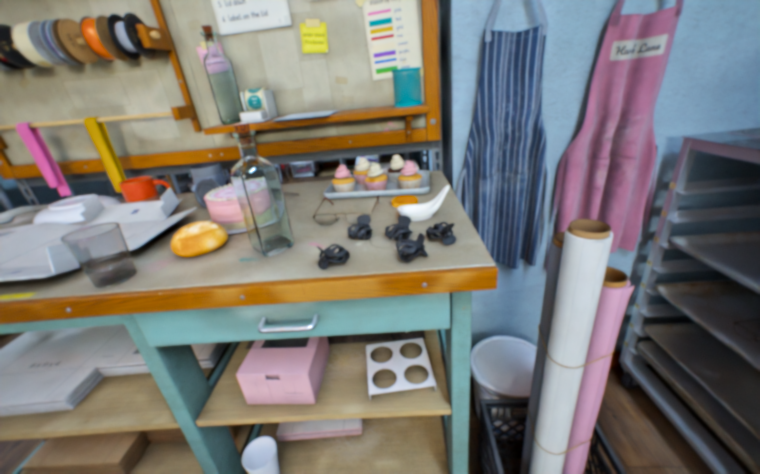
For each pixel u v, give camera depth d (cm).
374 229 72.1
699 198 107.3
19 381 91.3
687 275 119.7
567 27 87.9
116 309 58.2
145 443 109.9
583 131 93.3
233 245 71.6
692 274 119.5
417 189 89.1
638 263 118.0
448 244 61.9
